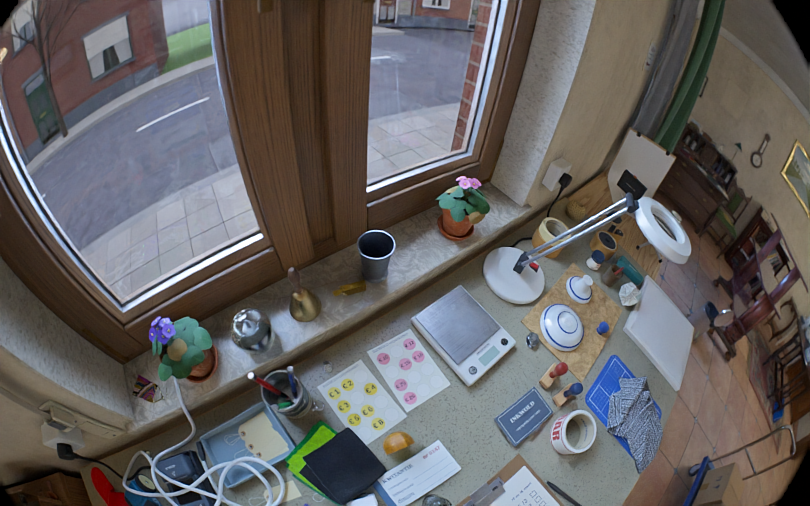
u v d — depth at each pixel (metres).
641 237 0.944
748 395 0.937
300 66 0.313
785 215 1.012
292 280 0.460
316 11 0.264
